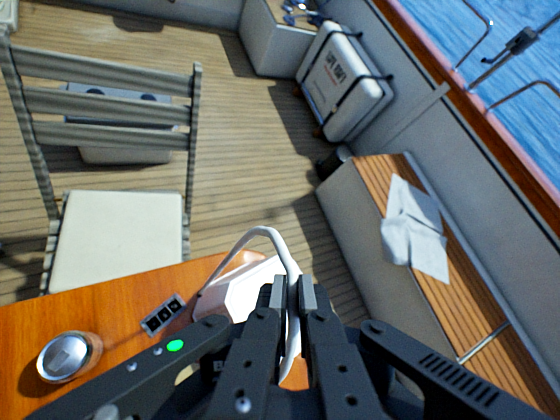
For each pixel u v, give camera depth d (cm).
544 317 126.8
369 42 191.2
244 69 222.6
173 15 215.7
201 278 58.3
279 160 186.8
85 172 132.3
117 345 47.4
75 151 135.5
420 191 157.2
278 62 219.3
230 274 55.3
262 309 9.9
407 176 159.9
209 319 9.3
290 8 200.2
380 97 170.6
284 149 194.1
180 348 8.0
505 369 116.5
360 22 195.6
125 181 137.7
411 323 129.9
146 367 7.3
